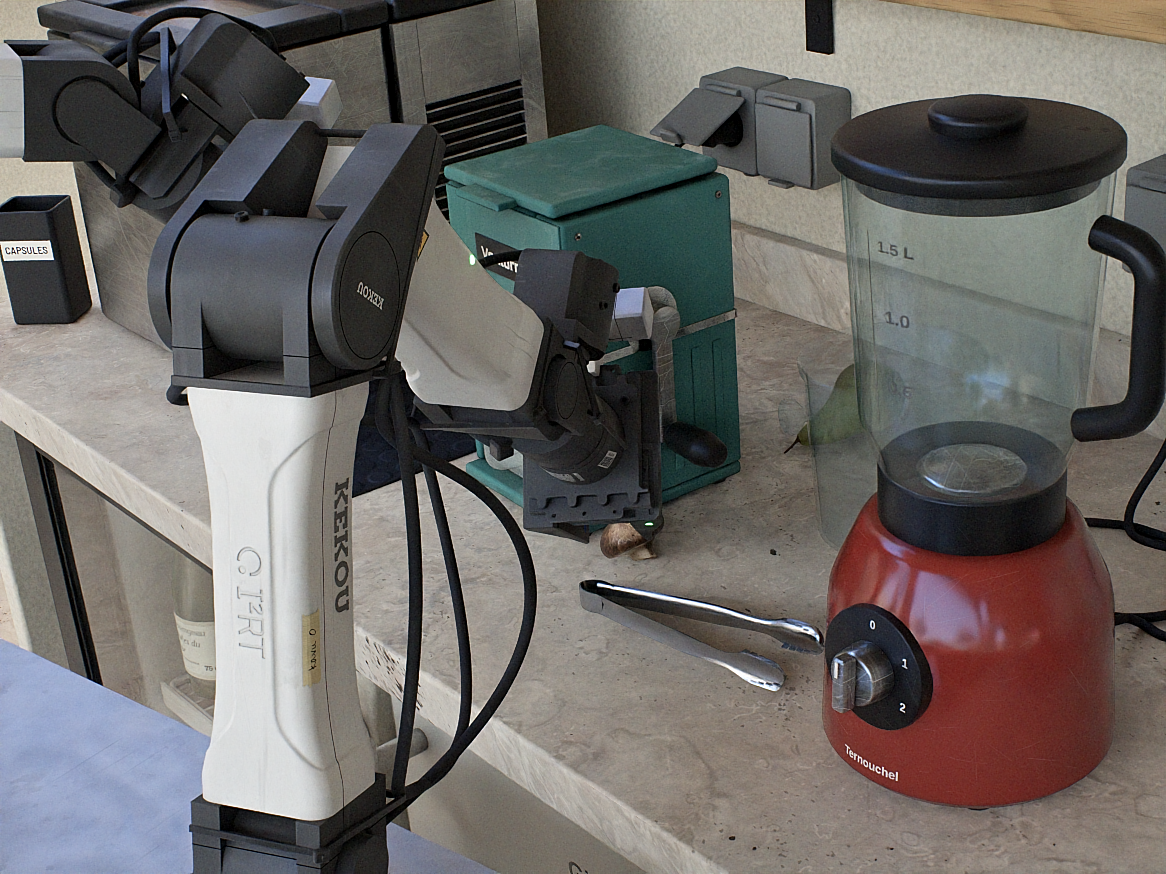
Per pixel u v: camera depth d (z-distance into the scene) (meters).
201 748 1.112
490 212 1.278
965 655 0.949
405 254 0.779
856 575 0.991
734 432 1.365
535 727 1.103
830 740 1.041
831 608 1.015
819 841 0.983
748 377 1.560
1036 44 1.387
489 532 1.337
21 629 1.983
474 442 1.475
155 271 0.752
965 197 0.847
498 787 1.214
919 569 0.957
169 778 1.085
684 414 1.329
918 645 0.957
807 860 0.969
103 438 1.545
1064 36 1.364
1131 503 1.256
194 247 0.750
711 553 1.283
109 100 0.997
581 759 1.069
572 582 1.261
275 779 0.784
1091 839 0.966
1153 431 1.394
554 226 1.213
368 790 0.818
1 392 1.665
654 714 1.106
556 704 1.124
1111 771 1.019
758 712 1.099
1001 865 0.953
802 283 1.653
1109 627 0.985
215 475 0.767
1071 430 0.911
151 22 1.032
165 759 1.104
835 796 1.018
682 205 1.265
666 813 1.016
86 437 1.550
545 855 1.194
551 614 1.223
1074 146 0.870
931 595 0.954
